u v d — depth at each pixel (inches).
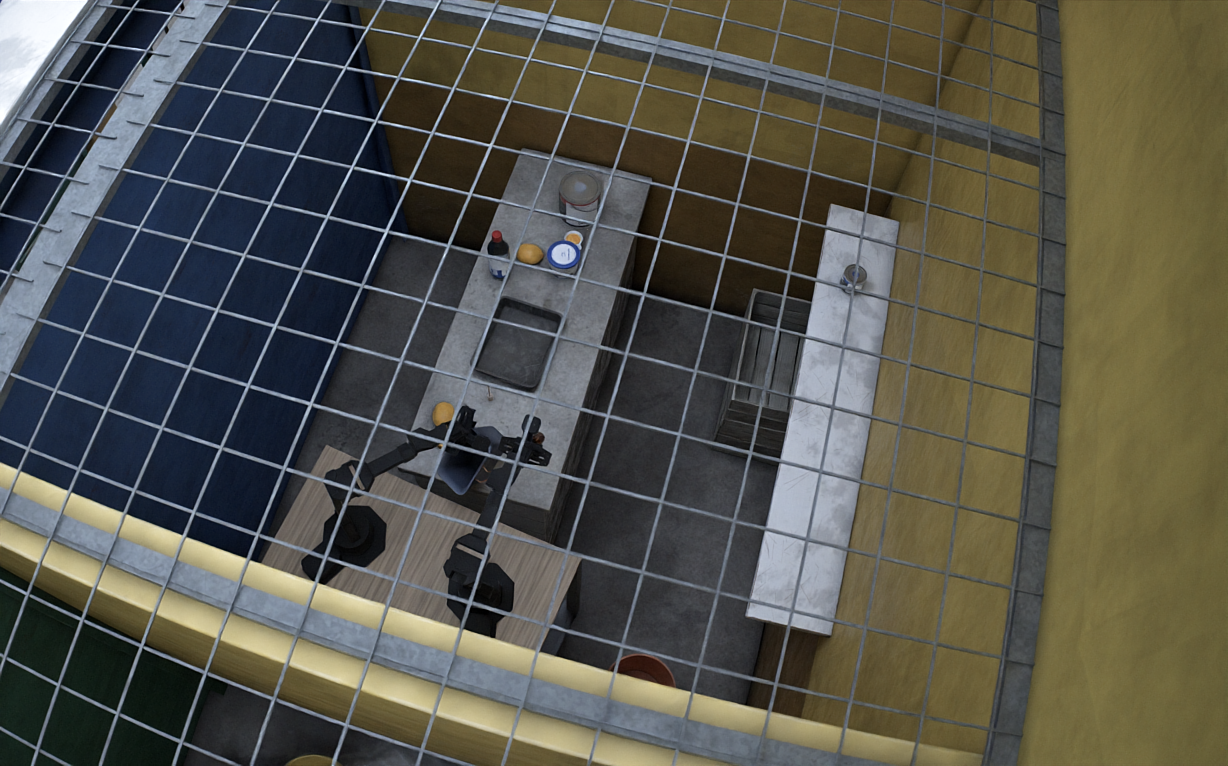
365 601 49.61
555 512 143.84
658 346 172.00
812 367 114.75
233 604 47.86
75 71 85.21
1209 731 28.60
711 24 116.71
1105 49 57.72
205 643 56.73
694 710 47.50
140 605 48.85
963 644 59.50
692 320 174.51
